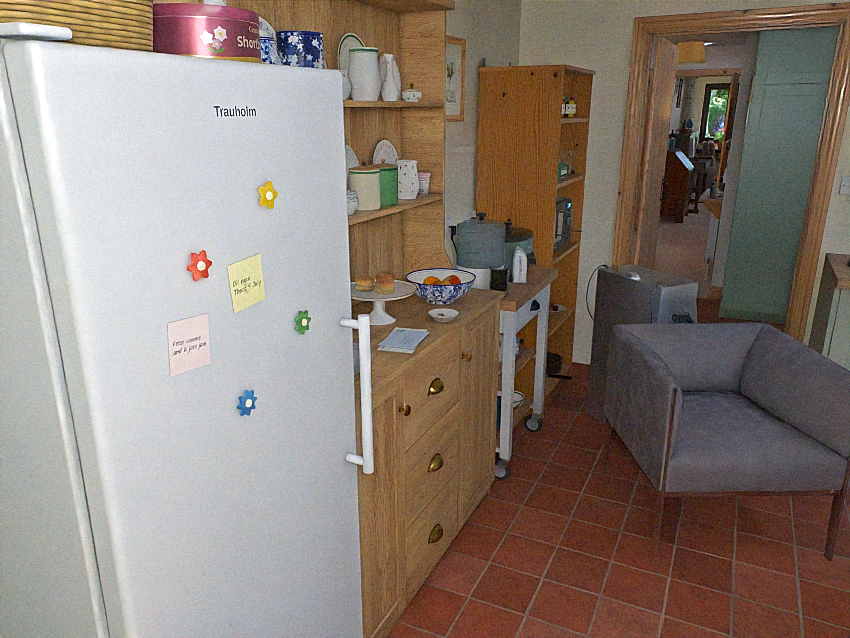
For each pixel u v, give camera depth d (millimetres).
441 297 2434
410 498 2115
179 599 999
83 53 748
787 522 2763
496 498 2922
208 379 991
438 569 2475
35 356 840
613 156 3766
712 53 8361
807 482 2424
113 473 858
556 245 3600
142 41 978
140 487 901
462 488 2557
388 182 2313
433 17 2465
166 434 930
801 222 4996
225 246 986
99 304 805
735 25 3342
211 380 997
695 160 11740
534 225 3371
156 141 850
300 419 1224
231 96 959
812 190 3436
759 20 3294
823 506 2876
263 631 1208
